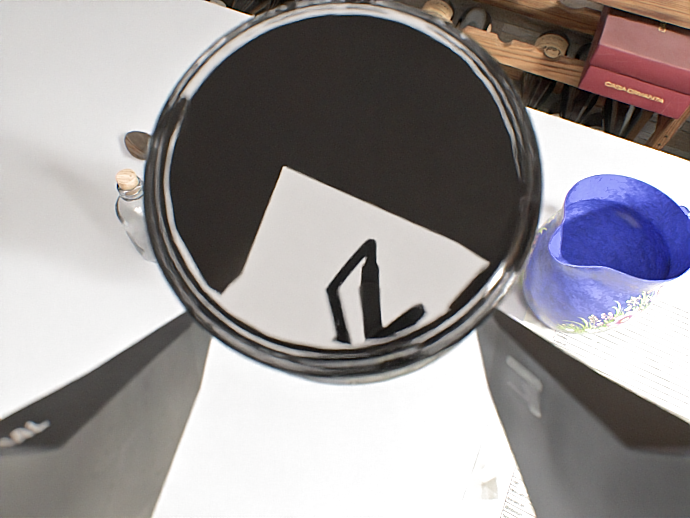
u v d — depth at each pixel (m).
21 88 0.570
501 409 0.111
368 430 0.381
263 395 0.392
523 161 0.098
